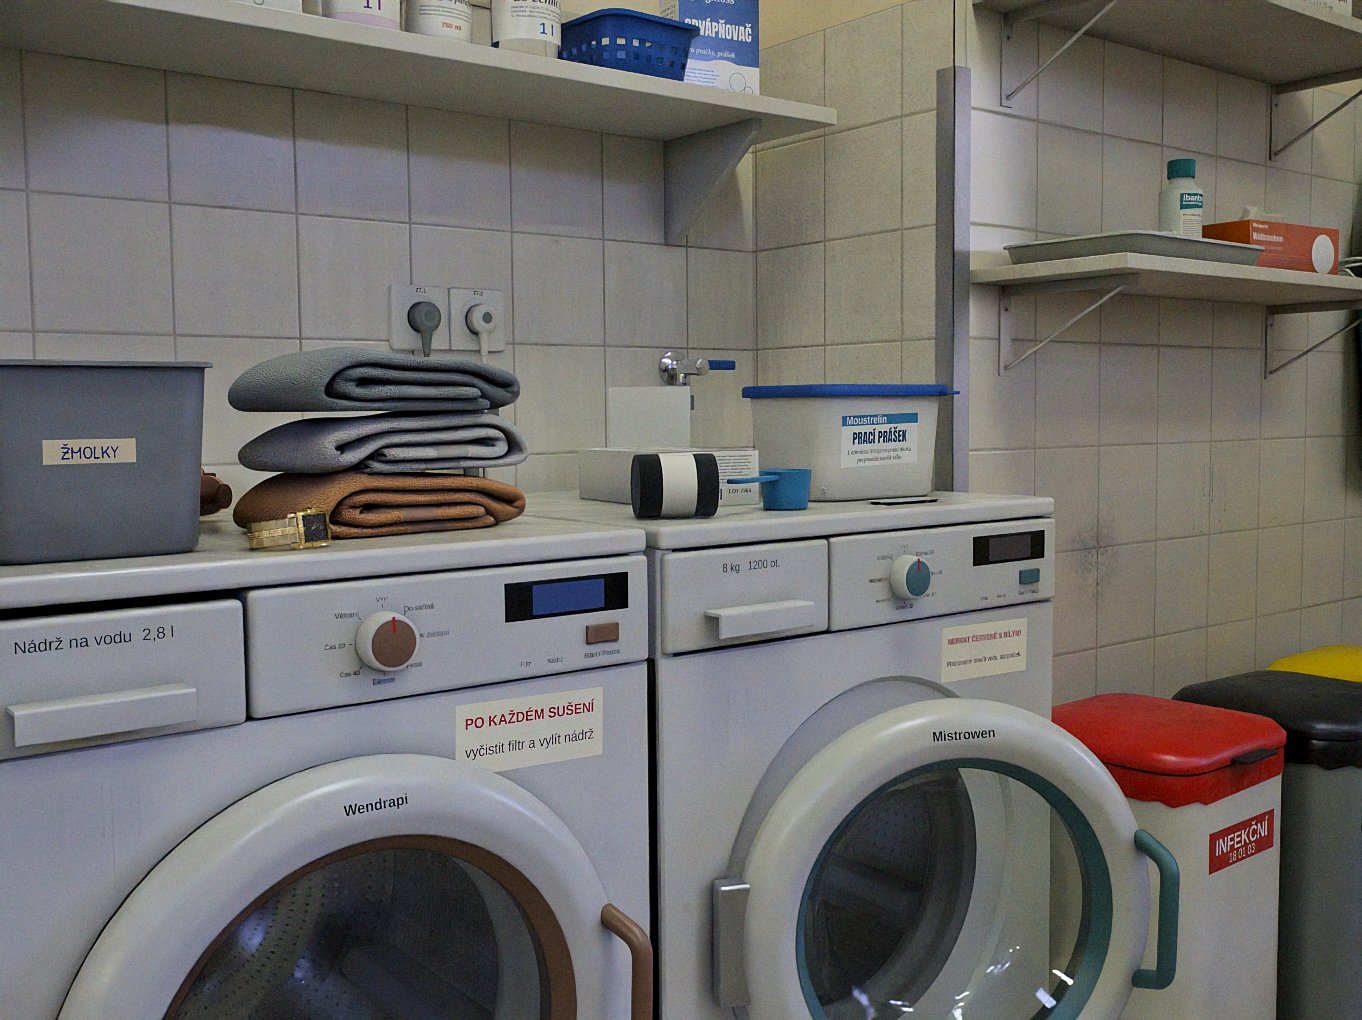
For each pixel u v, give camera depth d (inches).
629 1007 49.65
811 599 54.06
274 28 53.84
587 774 47.95
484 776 43.93
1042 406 74.40
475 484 49.47
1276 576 90.84
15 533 38.63
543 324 72.82
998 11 70.33
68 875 37.34
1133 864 54.19
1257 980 67.39
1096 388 77.36
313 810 39.80
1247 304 86.83
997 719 52.51
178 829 39.14
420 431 48.73
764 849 51.03
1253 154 86.34
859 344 74.92
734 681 51.98
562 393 73.79
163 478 40.86
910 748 51.47
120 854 38.17
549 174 72.56
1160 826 63.10
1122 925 54.38
